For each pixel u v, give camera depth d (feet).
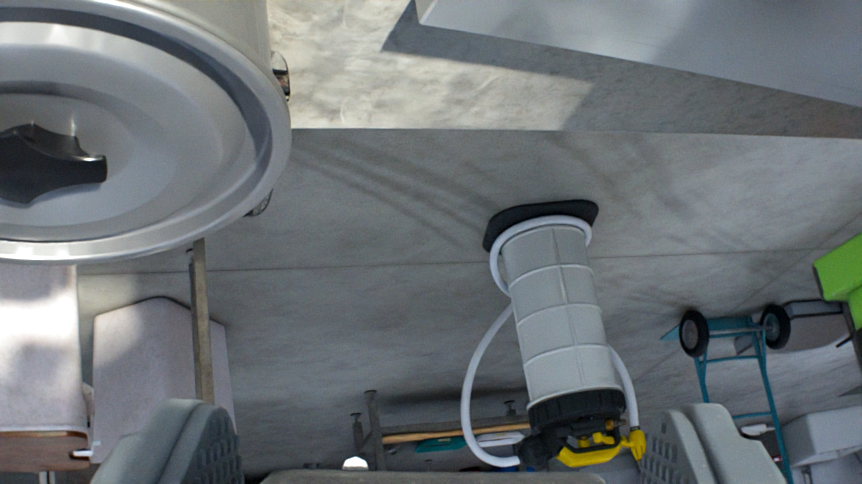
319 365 12.538
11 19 0.916
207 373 7.143
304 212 8.423
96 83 1.006
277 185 7.895
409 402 14.987
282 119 1.143
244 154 1.268
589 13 1.548
